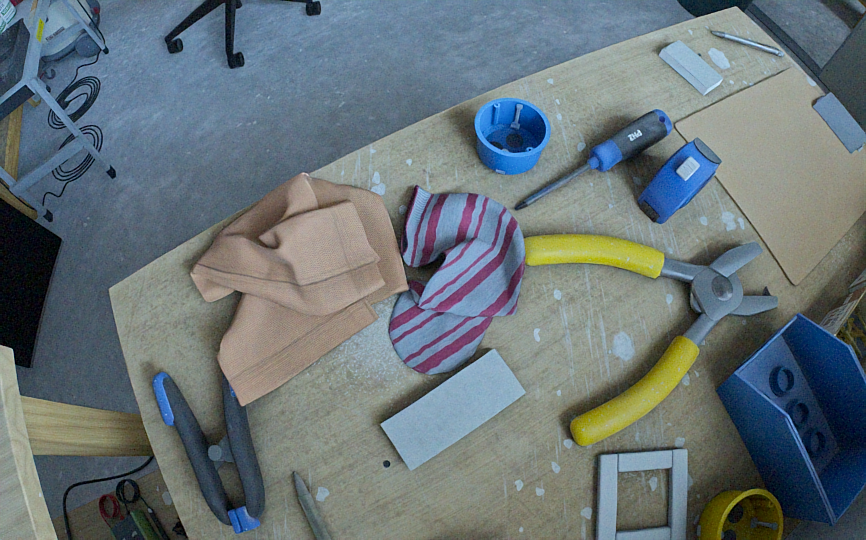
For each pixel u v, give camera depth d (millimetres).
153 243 1250
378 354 362
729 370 346
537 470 324
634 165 426
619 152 404
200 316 375
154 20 1700
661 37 503
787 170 422
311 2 1531
